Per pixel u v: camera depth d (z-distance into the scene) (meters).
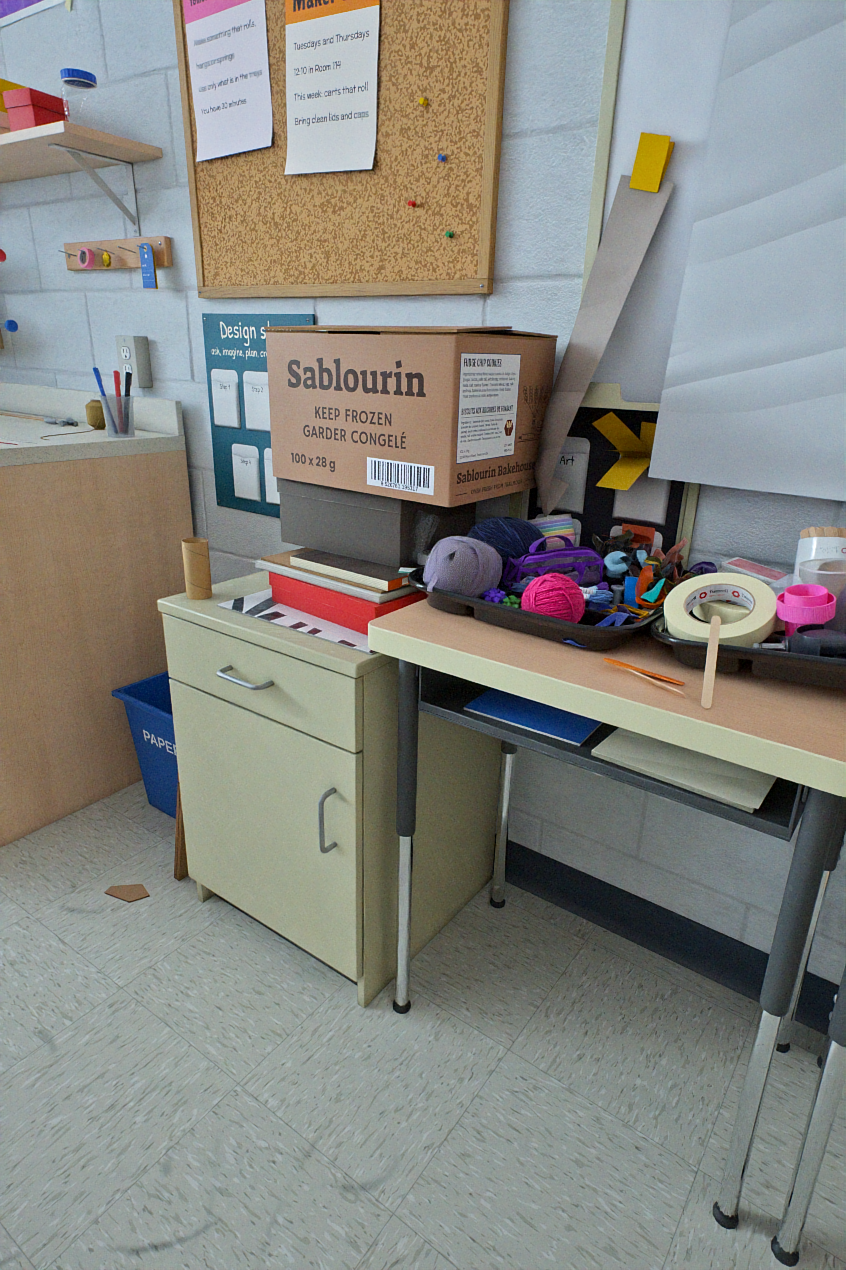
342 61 1.303
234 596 1.321
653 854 1.394
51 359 2.096
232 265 1.584
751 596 0.901
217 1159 1.063
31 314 2.091
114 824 1.779
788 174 0.966
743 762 0.758
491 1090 1.169
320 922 1.278
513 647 0.951
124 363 1.849
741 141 0.989
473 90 1.188
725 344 1.046
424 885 1.378
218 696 1.272
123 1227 0.984
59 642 1.685
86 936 1.446
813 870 0.800
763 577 1.026
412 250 1.326
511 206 1.217
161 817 1.809
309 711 1.142
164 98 1.589
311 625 1.182
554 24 1.110
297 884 1.287
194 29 1.470
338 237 1.409
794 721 0.778
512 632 1.003
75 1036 1.242
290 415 1.219
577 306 1.199
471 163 1.221
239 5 1.397
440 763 1.321
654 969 1.406
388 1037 1.251
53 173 1.845
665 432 1.114
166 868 1.634
